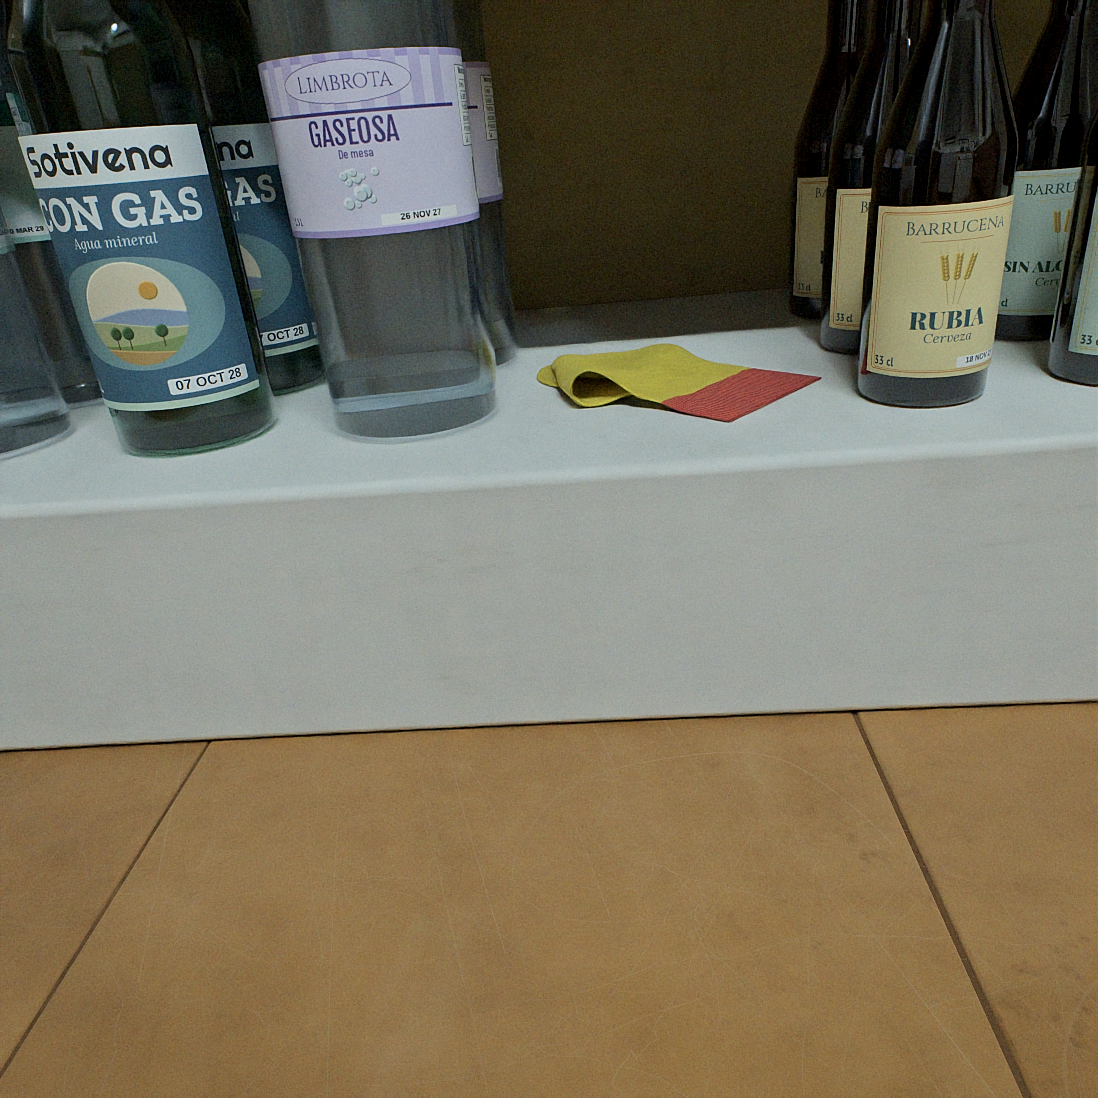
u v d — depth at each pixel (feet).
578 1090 0.944
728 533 1.333
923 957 1.053
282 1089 0.975
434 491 1.324
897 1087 0.922
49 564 1.404
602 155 2.338
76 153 1.310
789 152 2.317
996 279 1.344
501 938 1.125
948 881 1.148
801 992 1.024
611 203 2.387
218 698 1.504
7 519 1.373
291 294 1.779
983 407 1.396
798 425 1.397
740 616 1.394
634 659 1.437
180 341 1.440
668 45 2.225
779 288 2.464
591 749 1.444
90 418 1.801
